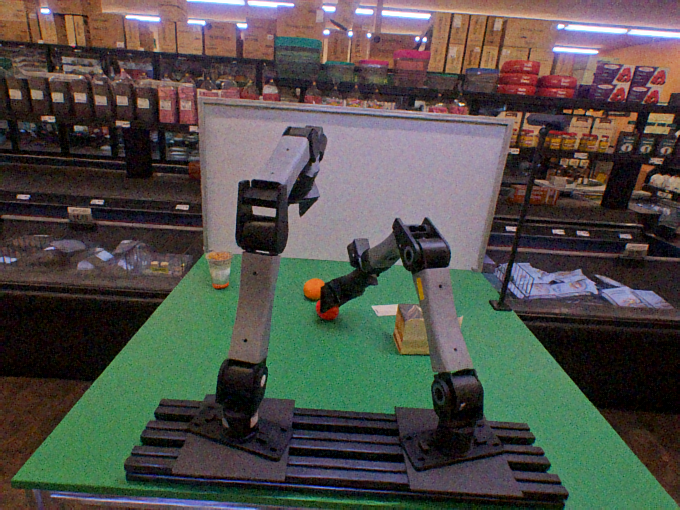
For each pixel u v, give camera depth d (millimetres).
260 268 690
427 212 1613
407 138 1514
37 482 675
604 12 6581
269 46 5921
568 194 3623
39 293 1892
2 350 2041
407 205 1605
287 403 823
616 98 2436
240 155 1549
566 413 916
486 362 1081
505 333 1230
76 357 2056
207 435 721
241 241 702
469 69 2432
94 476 691
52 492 706
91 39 5855
